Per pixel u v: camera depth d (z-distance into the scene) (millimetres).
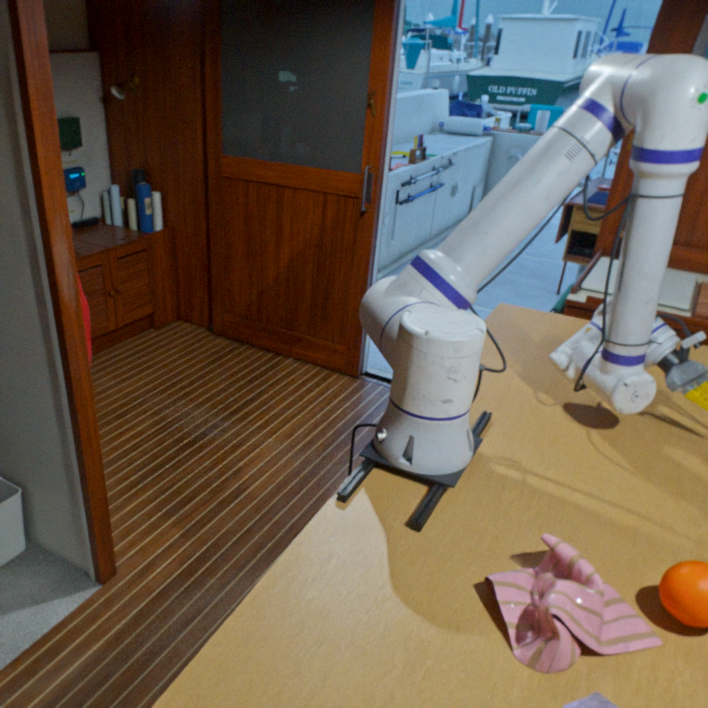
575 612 935
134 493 2714
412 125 6440
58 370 1883
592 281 2334
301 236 3478
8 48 1471
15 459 2271
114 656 2016
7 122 1589
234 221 3688
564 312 2274
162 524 2548
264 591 1037
